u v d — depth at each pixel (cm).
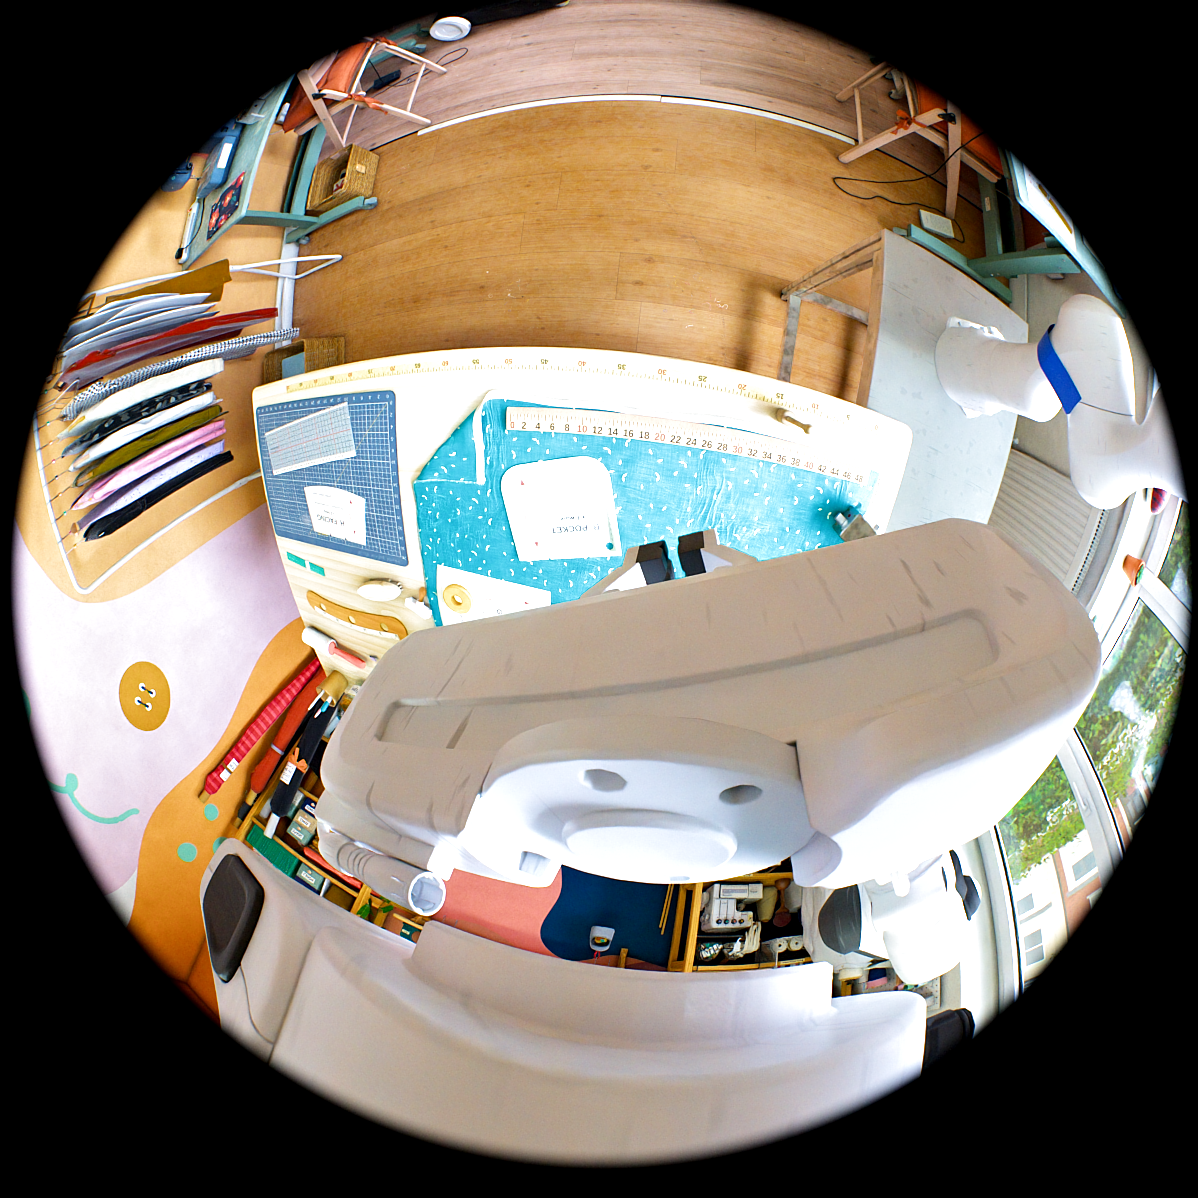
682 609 8.9
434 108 57.3
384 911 107.3
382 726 9.0
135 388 36.7
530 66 44.2
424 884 6.3
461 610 68.2
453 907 138.7
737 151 66.2
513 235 99.7
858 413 40.1
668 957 124.7
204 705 110.2
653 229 93.0
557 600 64.1
